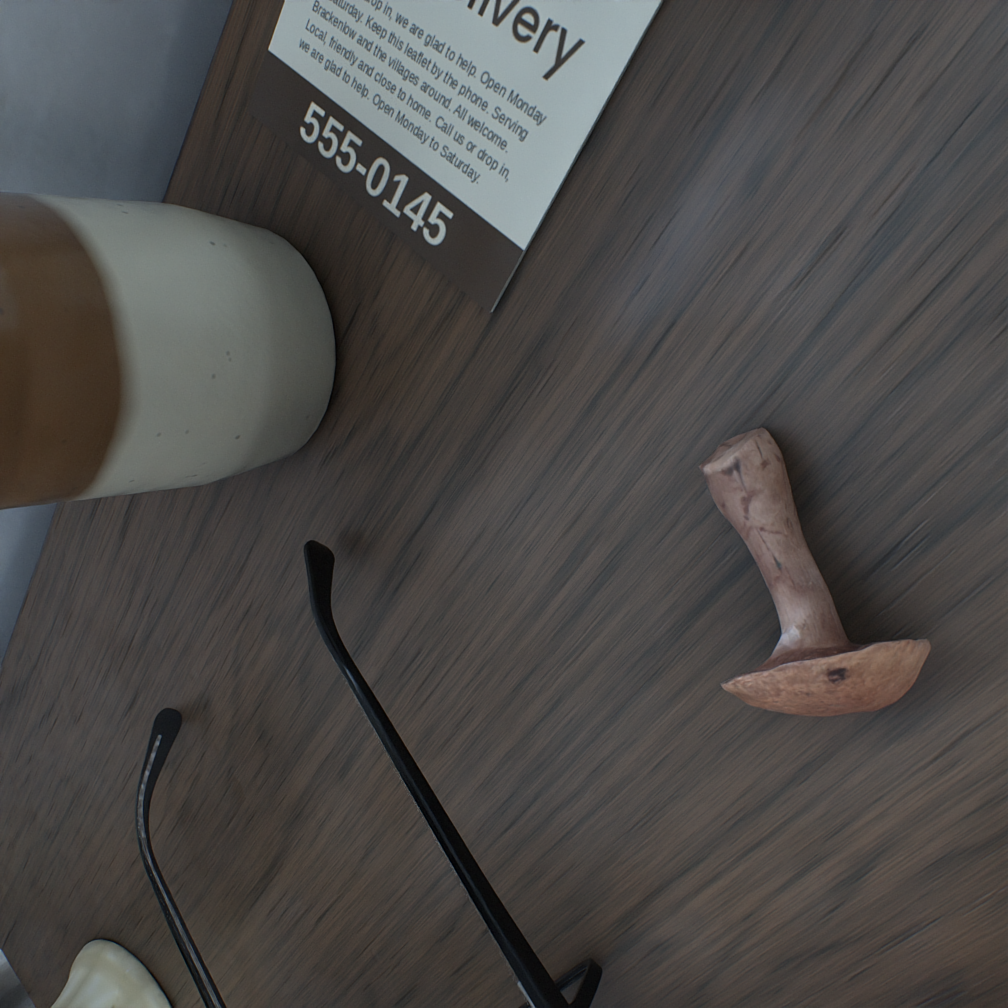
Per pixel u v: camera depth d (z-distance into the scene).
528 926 0.235
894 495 0.163
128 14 0.239
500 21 0.188
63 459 0.177
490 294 0.202
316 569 0.231
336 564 0.250
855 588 0.170
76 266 0.172
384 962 0.271
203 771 0.307
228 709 0.292
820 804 0.183
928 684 0.166
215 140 0.245
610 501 0.197
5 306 0.157
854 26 0.153
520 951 0.189
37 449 0.170
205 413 0.198
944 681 0.164
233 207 0.246
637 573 0.196
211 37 0.261
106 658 0.329
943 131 0.148
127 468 0.192
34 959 0.416
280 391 0.214
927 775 0.169
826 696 0.148
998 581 0.156
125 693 0.326
